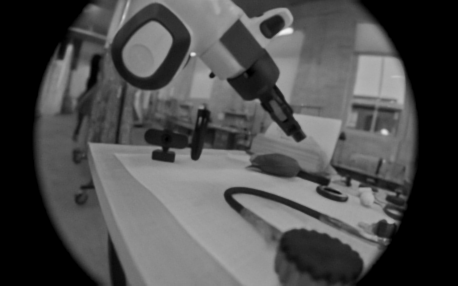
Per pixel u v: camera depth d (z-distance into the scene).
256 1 3.840
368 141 2.598
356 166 2.699
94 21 5.506
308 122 0.749
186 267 0.120
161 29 0.176
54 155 2.247
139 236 0.140
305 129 0.749
